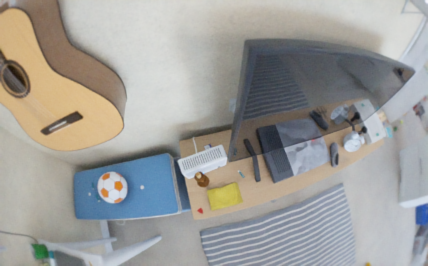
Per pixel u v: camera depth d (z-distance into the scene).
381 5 0.177
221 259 0.910
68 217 0.626
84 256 0.320
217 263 0.895
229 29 0.347
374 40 0.360
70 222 0.625
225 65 0.467
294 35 0.383
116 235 0.973
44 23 0.095
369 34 0.336
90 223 0.816
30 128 0.225
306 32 0.371
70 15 0.166
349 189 1.047
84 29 0.218
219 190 0.675
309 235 0.931
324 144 0.746
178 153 1.078
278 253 0.901
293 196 1.079
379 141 0.741
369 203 0.956
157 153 0.992
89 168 0.956
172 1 0.246
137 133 0.708
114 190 0.614
